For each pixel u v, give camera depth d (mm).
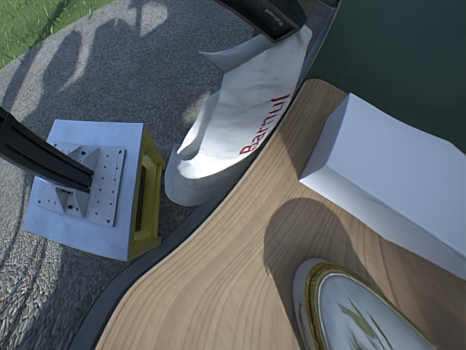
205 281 122
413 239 105
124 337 107
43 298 499
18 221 662
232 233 155
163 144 957
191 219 696
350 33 367
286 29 135
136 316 111
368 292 97
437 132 300
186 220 695
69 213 365
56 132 548
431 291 114
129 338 107
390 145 126
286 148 210
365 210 120
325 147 165
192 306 112
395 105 332
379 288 113
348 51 391
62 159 348
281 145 214
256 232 151
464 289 116
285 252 129
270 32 143
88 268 541
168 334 106
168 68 1328
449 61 242
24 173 865
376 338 89
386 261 119
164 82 1246
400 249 122
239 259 134
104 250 314
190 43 1486
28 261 559
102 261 566
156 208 640
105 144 511
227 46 1416
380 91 355
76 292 496
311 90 261
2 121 222
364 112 157
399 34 270
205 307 111
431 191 104
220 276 124
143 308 113
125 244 327
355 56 381
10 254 578
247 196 181
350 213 139
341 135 149
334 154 139
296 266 120
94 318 460
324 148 166
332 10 1612
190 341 104
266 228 152
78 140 525
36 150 273
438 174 110
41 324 473
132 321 110
